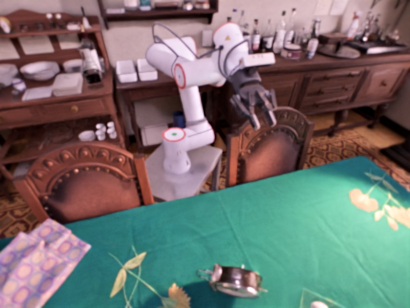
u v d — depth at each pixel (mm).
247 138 848
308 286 579
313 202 789
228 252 647
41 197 698
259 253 646
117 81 1498
